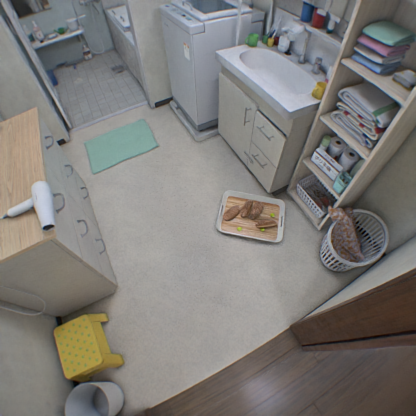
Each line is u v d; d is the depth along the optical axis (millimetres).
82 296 1315
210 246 1651
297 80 1441
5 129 1148
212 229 1717
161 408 1156
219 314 1422
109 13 2663
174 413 1144
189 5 1445
